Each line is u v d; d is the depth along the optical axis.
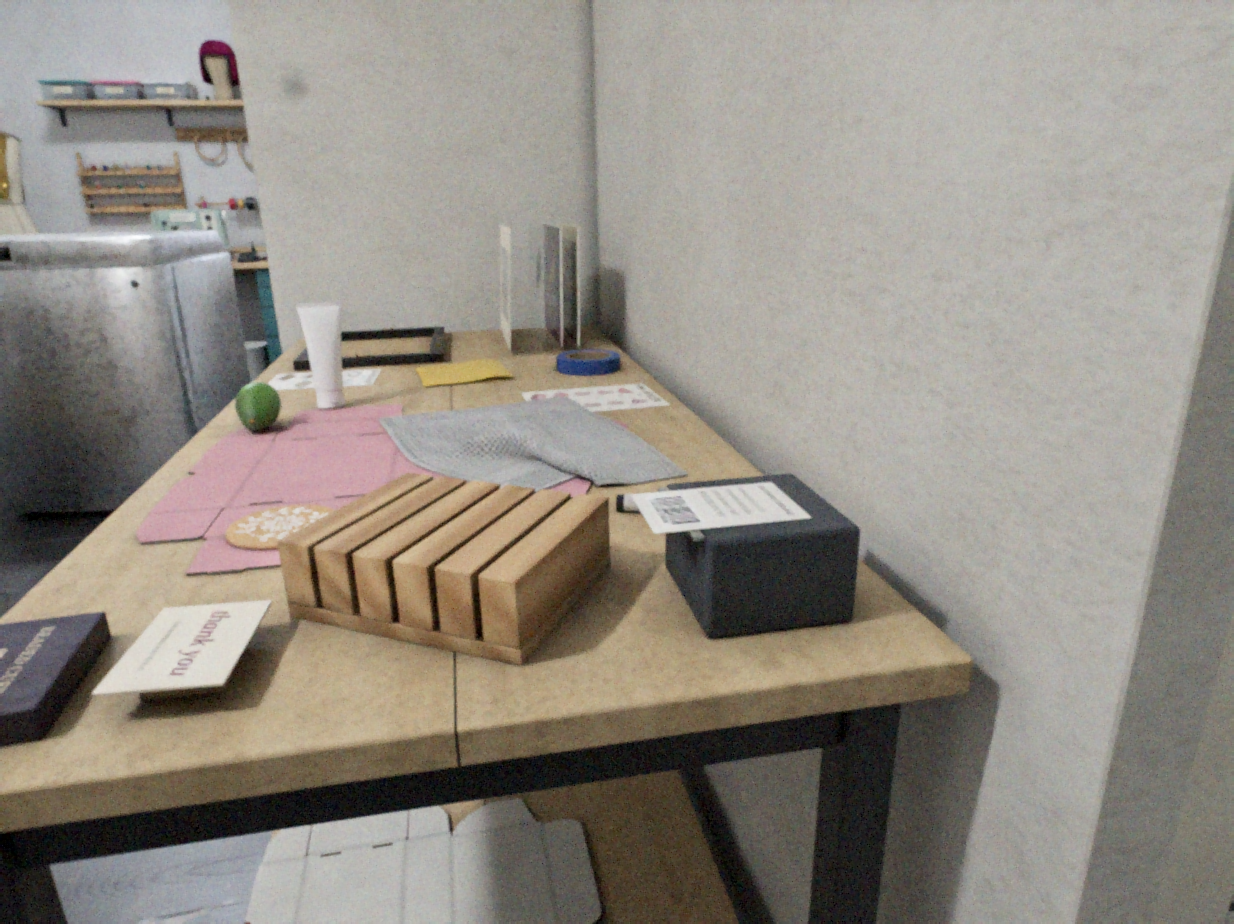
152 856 1.394
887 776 0.587
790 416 0.860
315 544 0.577
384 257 1.840
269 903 1.044
